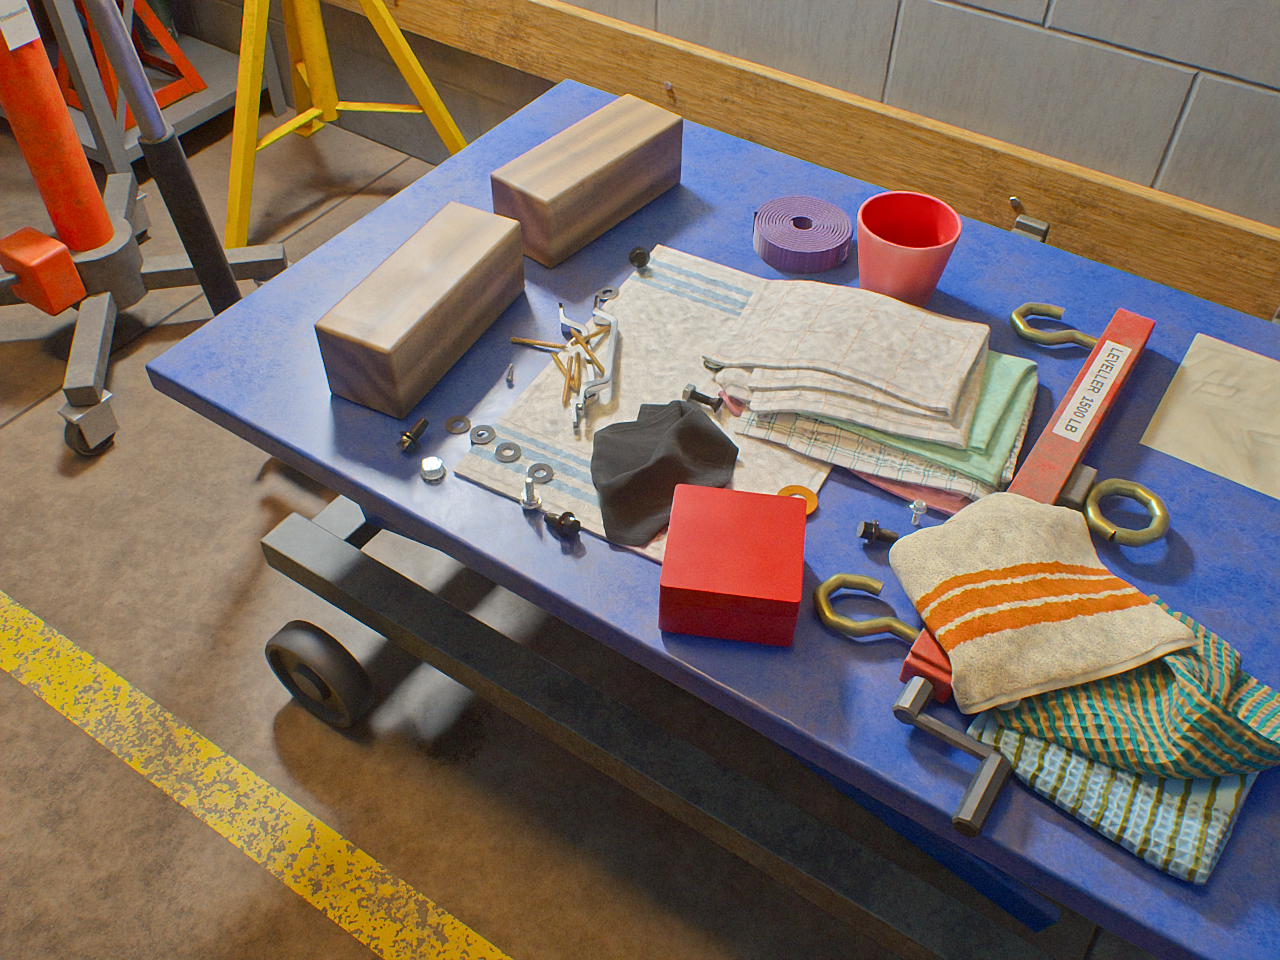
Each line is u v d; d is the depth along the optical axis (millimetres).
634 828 1388
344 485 1081
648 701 1511
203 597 1621
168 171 1311
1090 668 869
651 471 1039
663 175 1378
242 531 1705
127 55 1208
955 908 1101
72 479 1774
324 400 1143
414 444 1085
